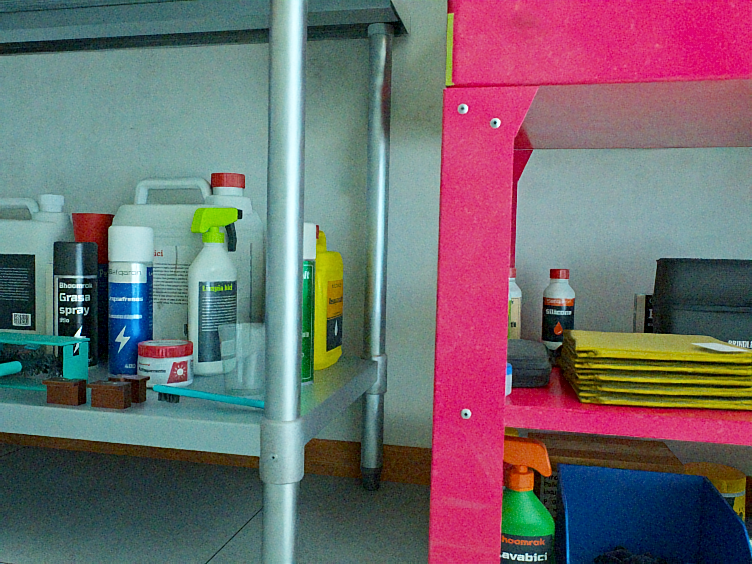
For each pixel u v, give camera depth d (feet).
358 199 4.175
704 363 2.425
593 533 3.220
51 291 3.888
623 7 2.264
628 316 3.854
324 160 4.212
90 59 4.544
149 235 3.307
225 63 4.330
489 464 2.372
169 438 2.548
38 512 3.587
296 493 2.469
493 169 2.369
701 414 2.288
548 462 2.633
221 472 4.277
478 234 2.380
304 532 3.406
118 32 4.126
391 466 4.167
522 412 2.361
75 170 4.607
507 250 2.358
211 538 3.315
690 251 3.766
